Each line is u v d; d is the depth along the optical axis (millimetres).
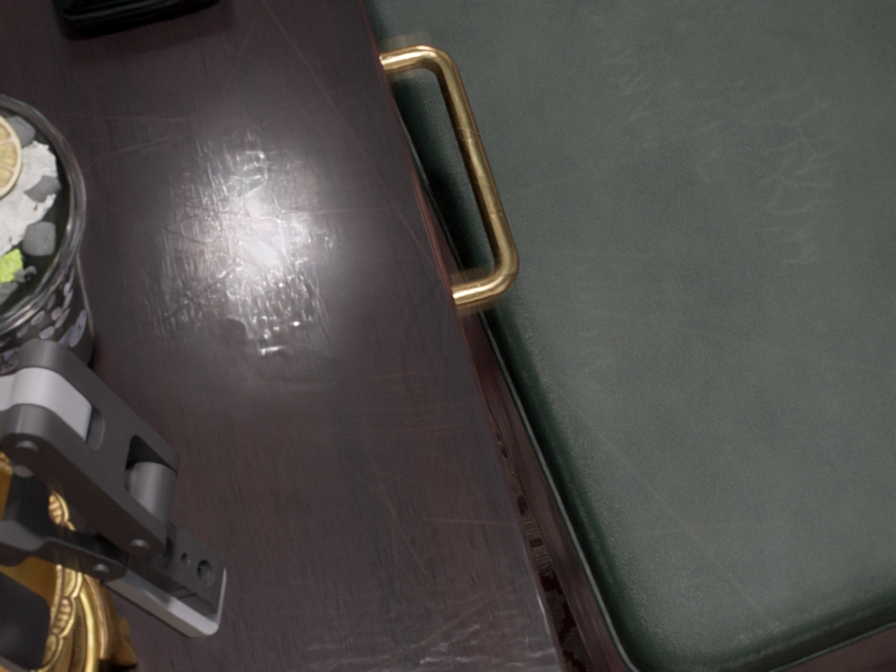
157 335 846
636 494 1006
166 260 858
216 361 841
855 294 1035
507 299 1049
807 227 1049
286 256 857
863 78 1079
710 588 988
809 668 1111
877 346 1025
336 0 901
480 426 829
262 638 800
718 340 1029
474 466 823
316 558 811
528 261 1052
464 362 839
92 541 534
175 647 799
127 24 897
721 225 1051
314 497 820
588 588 1142
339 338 844
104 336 847
